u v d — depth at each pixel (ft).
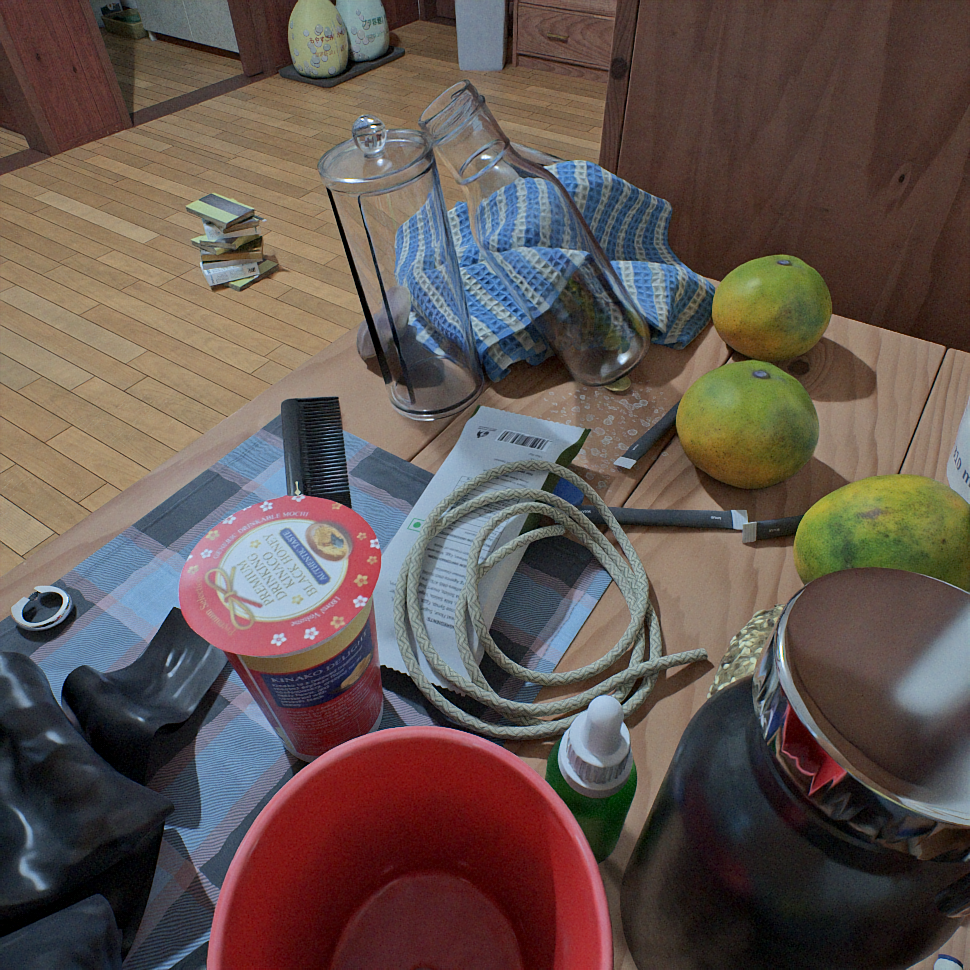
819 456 1.490
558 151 9.412
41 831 0.894
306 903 0.782
